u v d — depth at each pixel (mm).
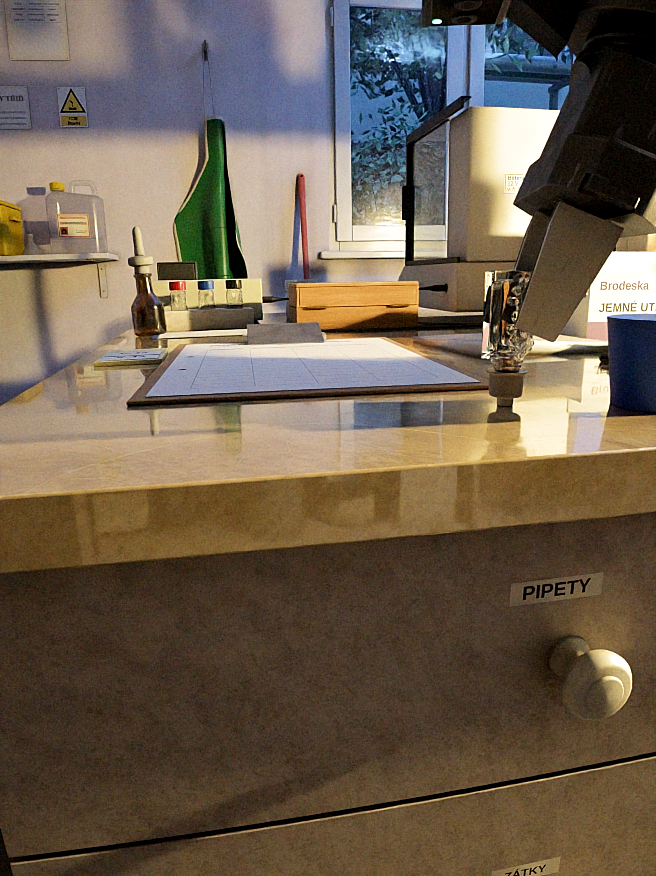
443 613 276
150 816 276
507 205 890
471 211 883
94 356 592
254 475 225
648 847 346
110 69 2185
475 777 305
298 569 257
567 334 703
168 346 664
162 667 258
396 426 294
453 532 244
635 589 293
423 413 320
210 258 2372
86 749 261
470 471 238
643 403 313
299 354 544
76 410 345
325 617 265
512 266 915
